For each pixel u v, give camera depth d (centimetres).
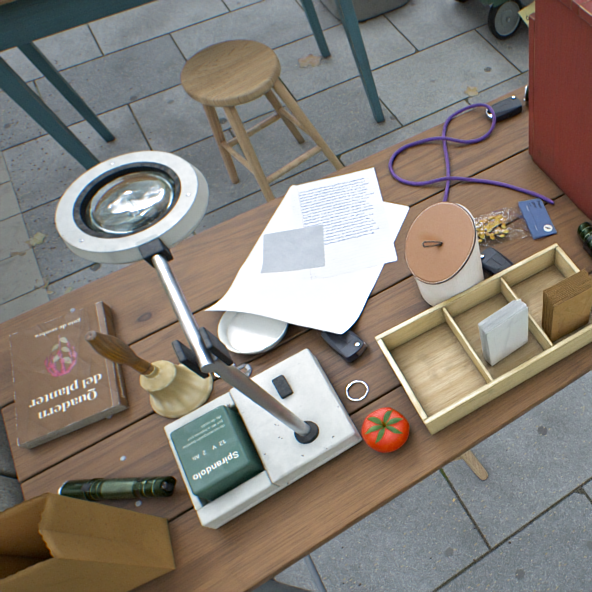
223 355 42.3
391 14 239.7
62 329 71.4
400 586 129.0
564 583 129.1
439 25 235.7
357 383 69.2
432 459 64.4
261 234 80.9
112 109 210.9
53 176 193.8
